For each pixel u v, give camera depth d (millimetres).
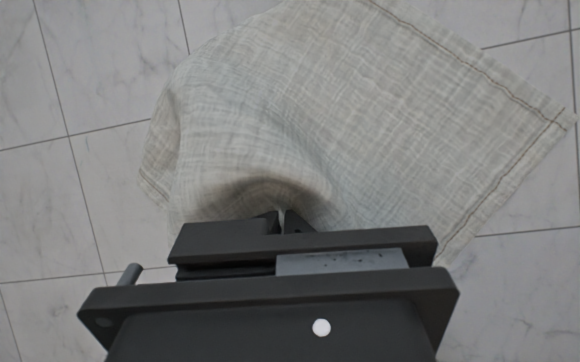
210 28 182
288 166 123
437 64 162
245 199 153
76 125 209
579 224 163
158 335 73
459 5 157
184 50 187
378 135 173
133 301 78
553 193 163
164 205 203
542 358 176
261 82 163
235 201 150
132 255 216
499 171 164
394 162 174
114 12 191
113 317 79
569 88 154
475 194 168
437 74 163
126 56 194
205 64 159
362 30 166
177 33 186
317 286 78
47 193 221
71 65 202
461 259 176
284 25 169
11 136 219
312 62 173
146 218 210
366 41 167
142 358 68
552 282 169
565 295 169
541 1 151
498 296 176
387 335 69
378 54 167
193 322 75
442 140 167
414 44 163
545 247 167
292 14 168
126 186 209
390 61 166
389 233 93
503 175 164
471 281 177
